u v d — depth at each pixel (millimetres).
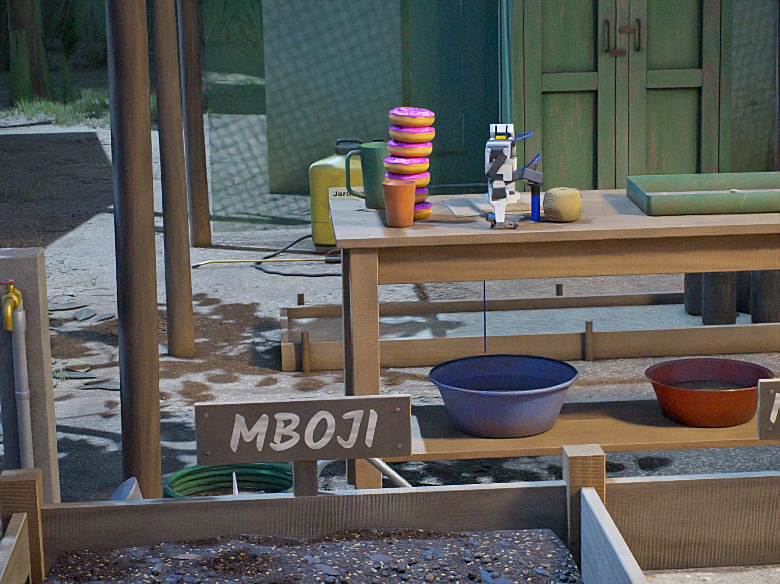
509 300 6163
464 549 2755
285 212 7821
